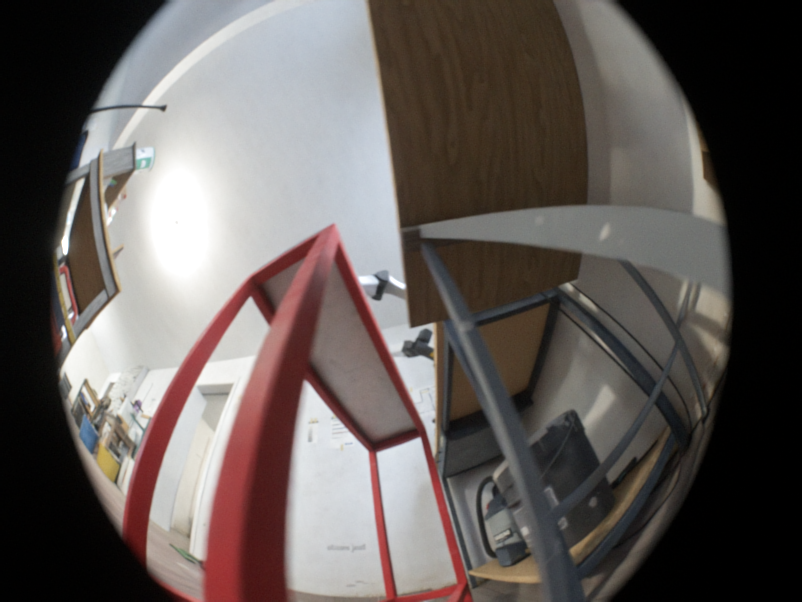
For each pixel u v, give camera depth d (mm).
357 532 961
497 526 639
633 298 376
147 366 2325
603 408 502
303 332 191
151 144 1072
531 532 119
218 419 3090
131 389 1687
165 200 1489
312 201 1974
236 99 1322
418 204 455
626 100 176
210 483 1081
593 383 576
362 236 2207
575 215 84
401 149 401
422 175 430
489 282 567
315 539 900
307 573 675
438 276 378
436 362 784
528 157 432
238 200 1796
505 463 424
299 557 767
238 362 2502
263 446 89
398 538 913
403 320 2706
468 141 407
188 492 1775
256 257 2086
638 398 327
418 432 945
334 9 1068
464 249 516
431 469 778
